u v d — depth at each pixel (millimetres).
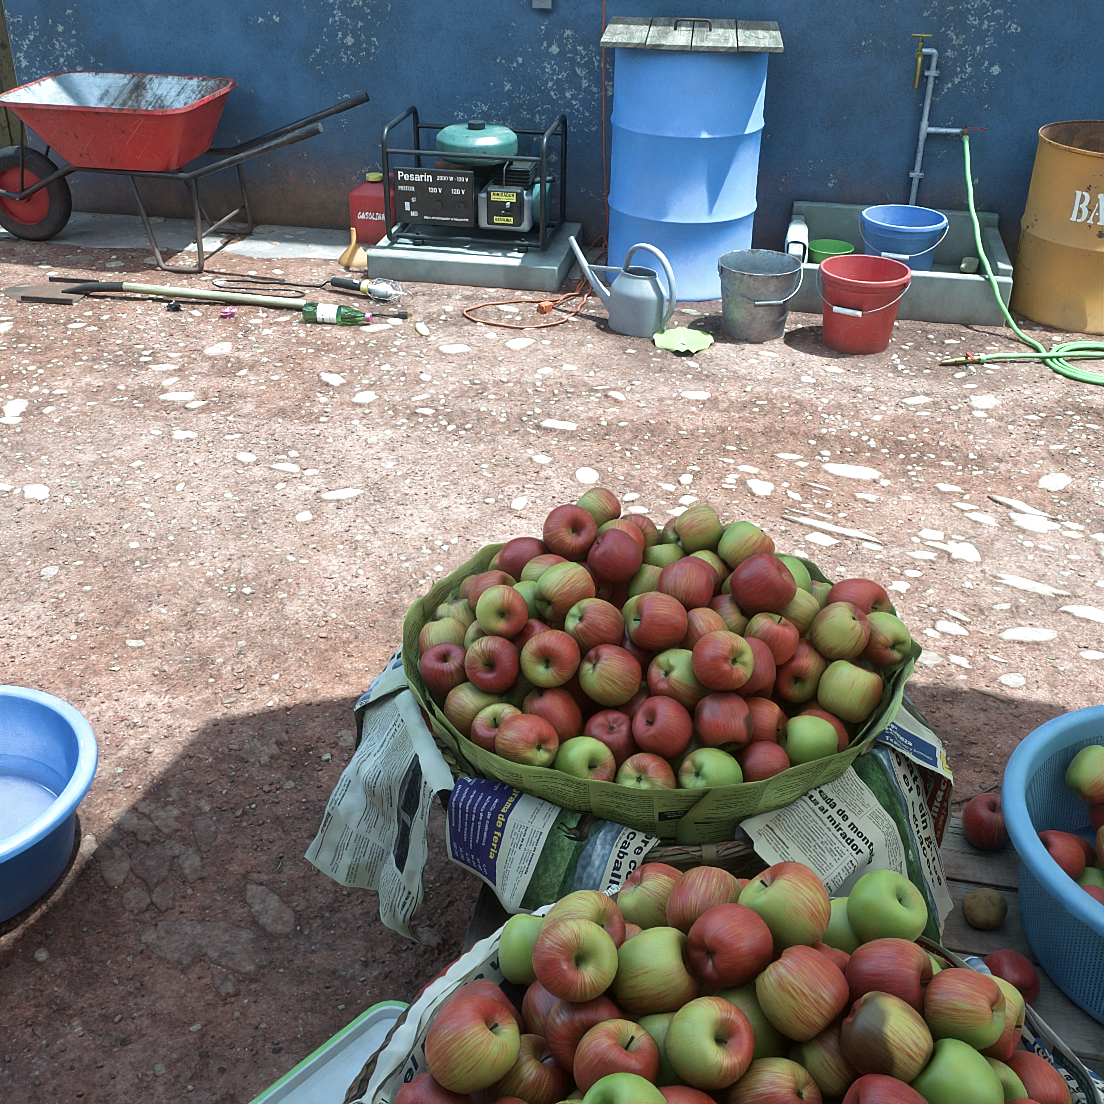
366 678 2736
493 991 1245
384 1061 1234
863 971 1168
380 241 4997
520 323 4551
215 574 3084
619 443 3727
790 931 1204
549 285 4797
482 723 1658
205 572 3092
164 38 5191
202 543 3207
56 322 4503
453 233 5096
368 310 4643
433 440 3718
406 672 1781
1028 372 4213
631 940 1212
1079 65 4645
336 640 2854
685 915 1264
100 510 3345
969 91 4754
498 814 1617
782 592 1748
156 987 2030
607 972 1160
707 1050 1095
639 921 1346
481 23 4945
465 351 4302
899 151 4897
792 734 1644
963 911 1856
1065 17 4579
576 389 4063
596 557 1853
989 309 4528
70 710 2285
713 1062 1093
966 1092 1068
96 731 2571
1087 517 3380
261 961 2069
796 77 4835
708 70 4347
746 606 1768
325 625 2904
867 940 1303
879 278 4398
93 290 4706
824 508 3407
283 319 4532
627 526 1934
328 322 4494
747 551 1882
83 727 2245
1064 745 1917
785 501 3436
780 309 4355
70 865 2251
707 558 1900
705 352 4324
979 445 3741
